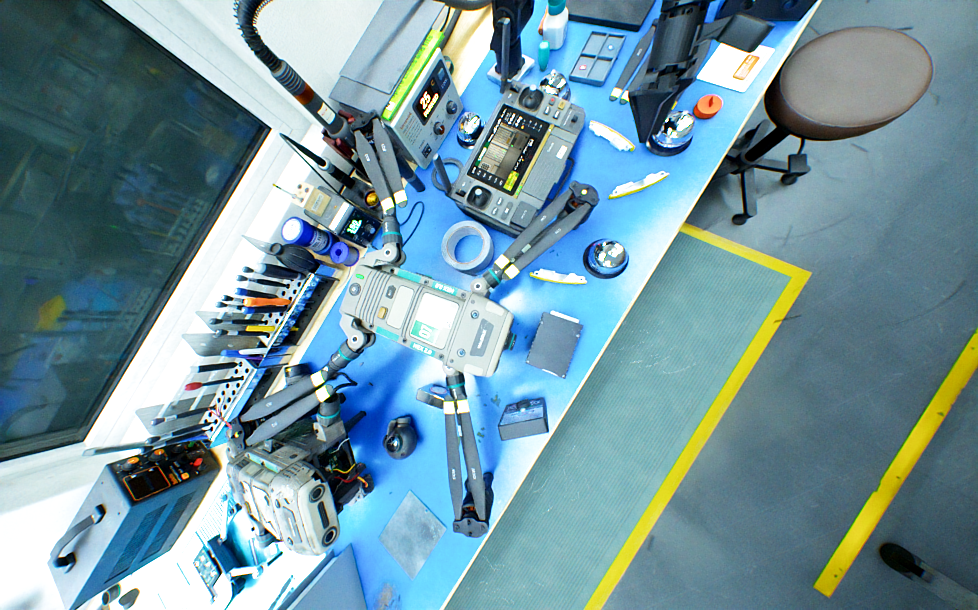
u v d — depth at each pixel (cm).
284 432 48.9
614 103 53.0
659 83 34.6
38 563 55.6
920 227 94.2
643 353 110.5
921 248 93.3
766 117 112.0
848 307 96.0
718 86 48.4
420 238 60.1
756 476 95.7
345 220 53.9
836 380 93.9
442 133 58.4
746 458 97.1
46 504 51.5
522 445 48.0
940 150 95.9
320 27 48.8
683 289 110.2
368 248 63.5
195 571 62.2
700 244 111.1
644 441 105.9
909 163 97.6
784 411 96.3
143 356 58.2
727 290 106.2
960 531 81.4
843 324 95.7
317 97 45.0
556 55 58.1
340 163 65.8
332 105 57.4
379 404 56.6
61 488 53.2
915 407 87.9
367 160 40.3
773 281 102.7
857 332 94.4
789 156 78.2
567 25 55.9
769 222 106.2
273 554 57.5
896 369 90.4
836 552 87.6
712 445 100.3
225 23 39.3
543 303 50.8
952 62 98.7
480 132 57.5
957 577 80.2
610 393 111.5
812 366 96.2
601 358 114.4
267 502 37.0
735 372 101.5
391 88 50.4
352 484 45.1
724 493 97.3
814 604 87.2
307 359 63.3
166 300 57.5
